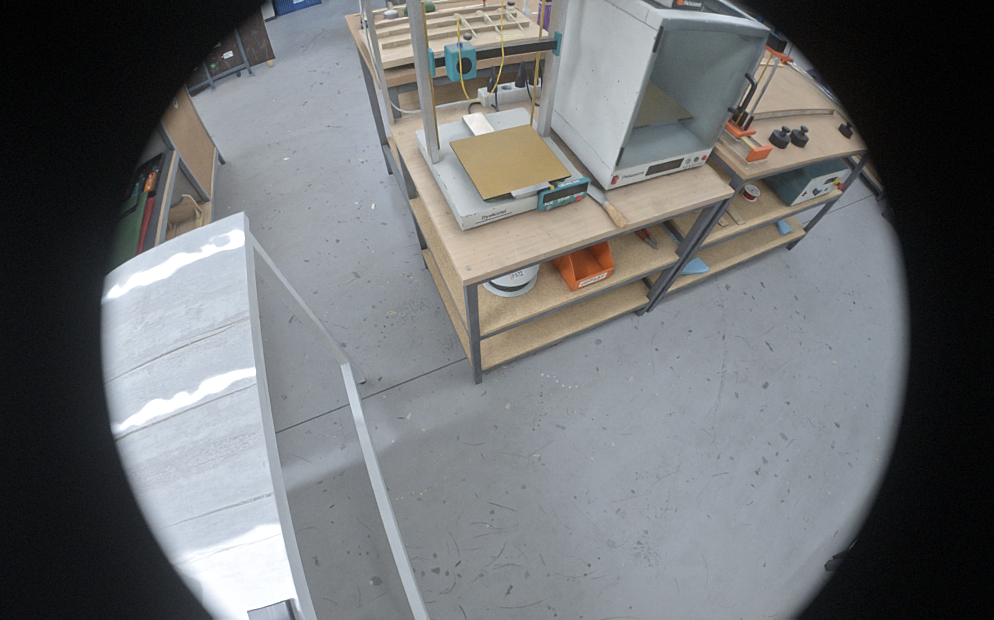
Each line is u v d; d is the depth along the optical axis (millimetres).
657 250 1278
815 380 1529
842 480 1307
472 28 1102
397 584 1115
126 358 513
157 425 467
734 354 1576
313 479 1258
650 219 930
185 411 481
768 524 1233
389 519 1023
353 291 1649
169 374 506
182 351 526
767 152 951
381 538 1180
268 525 420
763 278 1800
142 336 534
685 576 1152
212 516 418
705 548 1196
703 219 1106
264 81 2613
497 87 1109
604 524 1232
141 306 562
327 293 1639
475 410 1410
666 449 1366
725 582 1139
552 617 1088
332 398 1406
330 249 1763
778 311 1704
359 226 1842
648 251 1274
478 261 827
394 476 1281
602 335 1594
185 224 1645
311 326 1007
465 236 861
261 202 1913
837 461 1348
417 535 1192
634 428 1401
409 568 965
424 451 1328
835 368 1563
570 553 1185
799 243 1949
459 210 826
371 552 1157
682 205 951
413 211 1341
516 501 1260
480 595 1113
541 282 1188
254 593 380
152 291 578
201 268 605
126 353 517
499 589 1124
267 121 2310
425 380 1460
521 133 921
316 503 1219
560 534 1213
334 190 1968
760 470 1332
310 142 2184
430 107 771
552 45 738
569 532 1217
